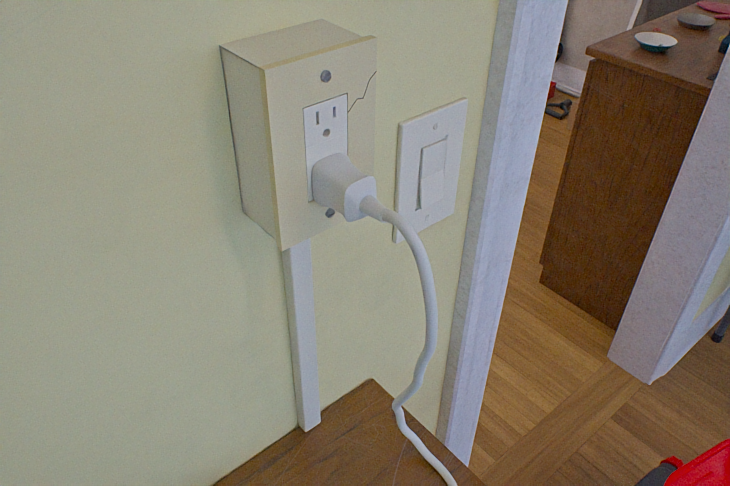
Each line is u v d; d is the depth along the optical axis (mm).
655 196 1658
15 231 325
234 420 538
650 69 1519
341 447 593
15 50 283
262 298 483
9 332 351
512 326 1969
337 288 543
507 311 2023
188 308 435
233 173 403
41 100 301
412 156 512
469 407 875
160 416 471
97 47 306
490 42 516
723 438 1650
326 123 365
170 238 395
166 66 336
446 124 521
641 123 1605
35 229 332
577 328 1966
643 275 1647
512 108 548
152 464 493
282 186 366
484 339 790
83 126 321
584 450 1615
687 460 1595
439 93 504
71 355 388
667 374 1822
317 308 538
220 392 506
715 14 1854
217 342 473
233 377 507
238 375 510
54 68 298
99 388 417
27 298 348
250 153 376
